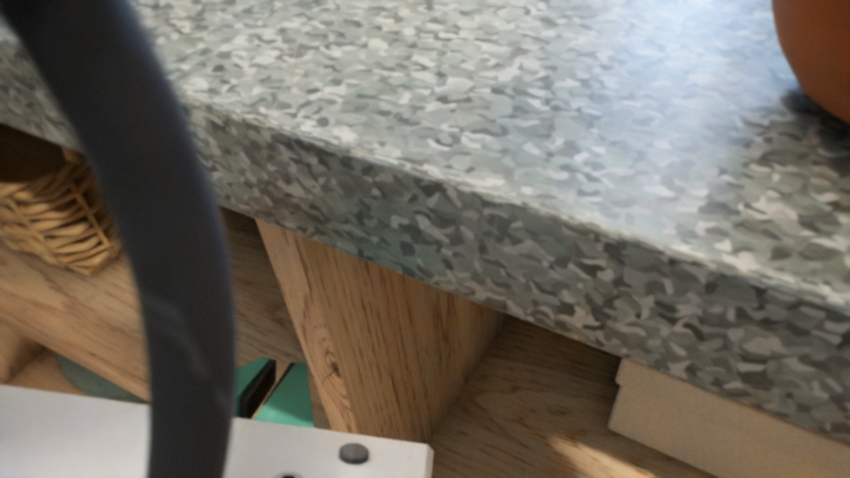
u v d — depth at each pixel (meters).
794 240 0.100
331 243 0.146
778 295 0.096
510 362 0.416
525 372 0.411
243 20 0.153
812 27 0.102
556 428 0.385
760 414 0.302
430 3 0.155
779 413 0.114
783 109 0.121
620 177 0.111
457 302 0.334
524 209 0.109
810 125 0.118
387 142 0.120
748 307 0.100
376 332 0.262
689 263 0.100
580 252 0.109
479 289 0.131
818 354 0.100
